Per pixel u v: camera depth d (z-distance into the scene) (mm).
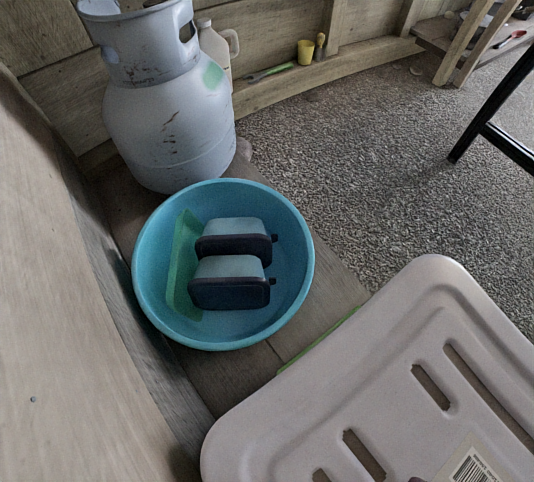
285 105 1078
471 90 1227
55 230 351
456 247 791
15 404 138
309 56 981
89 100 678
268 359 581
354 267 761
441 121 1076
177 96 491
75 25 536
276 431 257
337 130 1012
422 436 244
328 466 234
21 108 454
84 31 556
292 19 870
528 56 576
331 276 666
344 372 283
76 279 339
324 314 625
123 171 820
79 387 206
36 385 161
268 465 241
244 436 248
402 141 998
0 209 233
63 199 457
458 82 1207
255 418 256
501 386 262
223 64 794
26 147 384
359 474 230
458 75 1186
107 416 217
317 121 1034
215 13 703
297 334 605
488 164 967
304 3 837
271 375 565
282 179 898
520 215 854
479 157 983
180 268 600
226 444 244
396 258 774
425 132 1032
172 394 422
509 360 280
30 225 281
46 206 359
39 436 140
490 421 247
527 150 705
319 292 648
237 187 645
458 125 1072
